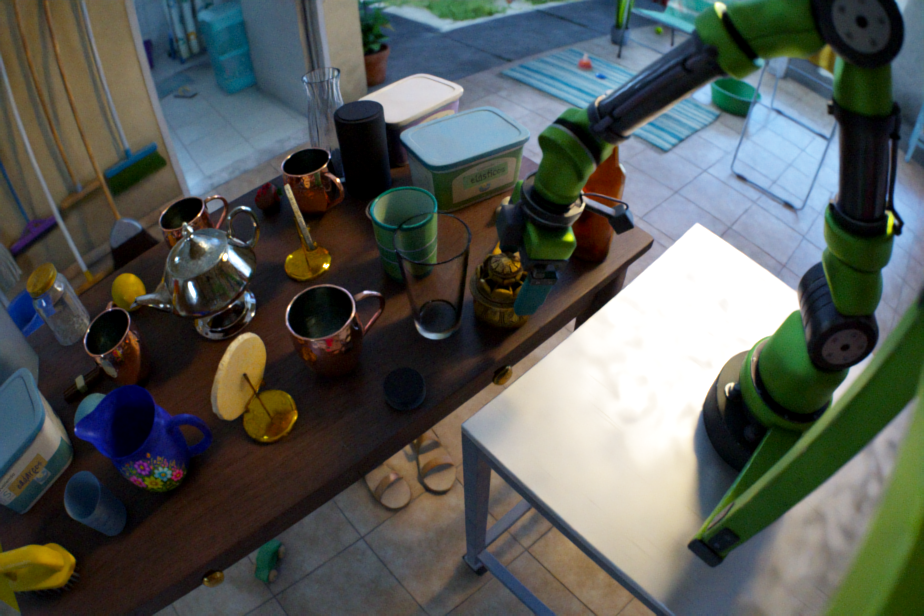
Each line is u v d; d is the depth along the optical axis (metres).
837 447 0.246
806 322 0.432
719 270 0.769
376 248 0.797
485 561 1.018
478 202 0.867
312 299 0.635
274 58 2.550
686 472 0.555
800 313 0.462
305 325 0.651
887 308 1.721
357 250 0.795
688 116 2.653
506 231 0.561
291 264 0.770
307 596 1.126
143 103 1.724
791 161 2.431
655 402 0.619
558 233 0.547
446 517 1.285
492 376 0.777
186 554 0.480
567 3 4.093
